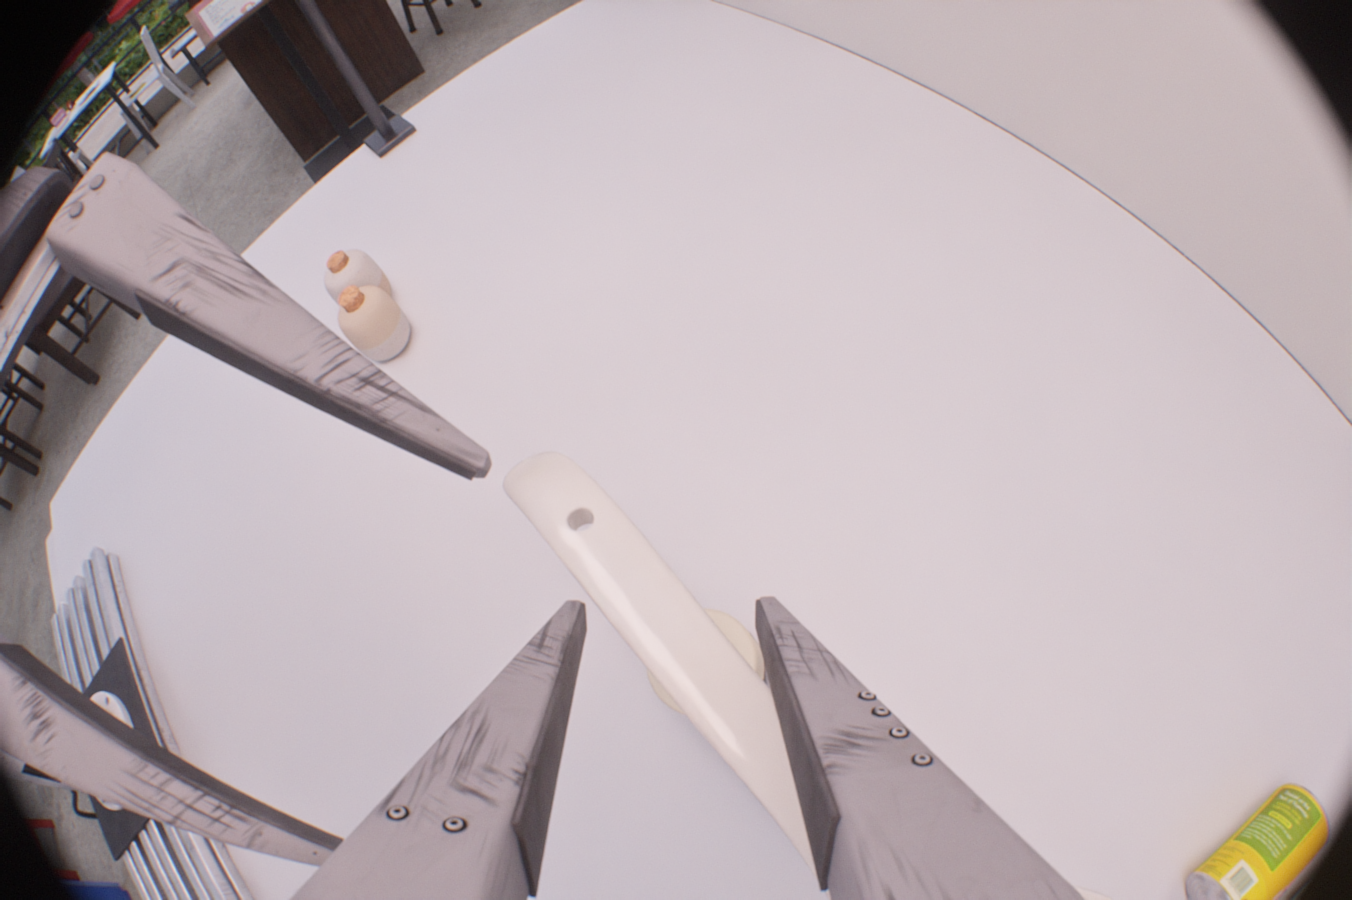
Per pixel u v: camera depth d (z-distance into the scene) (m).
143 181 0.104
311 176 2.184
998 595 0.423
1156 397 0.449
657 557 0.168
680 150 0.627
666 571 0.166
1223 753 0.338
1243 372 0.439
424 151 0.714
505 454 0.528
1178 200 0.453
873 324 0.515
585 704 0.445
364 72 2.155
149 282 0.104
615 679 0.448
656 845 0.400
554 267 0.593
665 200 0.602
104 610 0.509
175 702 0.498
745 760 0.149
